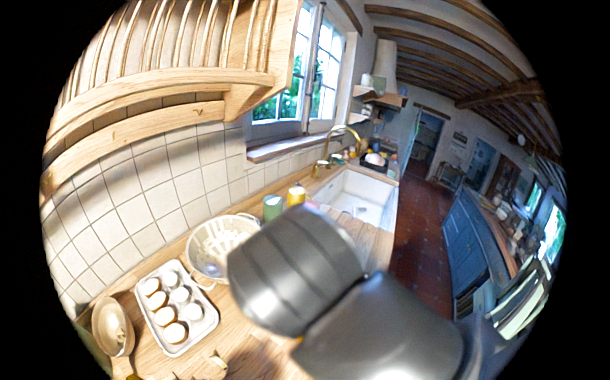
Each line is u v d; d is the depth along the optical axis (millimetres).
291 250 63
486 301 173
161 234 385
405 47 1443
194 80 164
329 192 1201
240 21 250
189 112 327
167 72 121
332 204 1305
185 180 418
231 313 329
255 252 65
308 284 58
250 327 308
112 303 146
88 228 135
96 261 152
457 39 559
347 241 67
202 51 148
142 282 291
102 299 118
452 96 2517
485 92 1098
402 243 1873
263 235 73
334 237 67
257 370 212
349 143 1844
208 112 378
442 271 1437
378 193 1342
